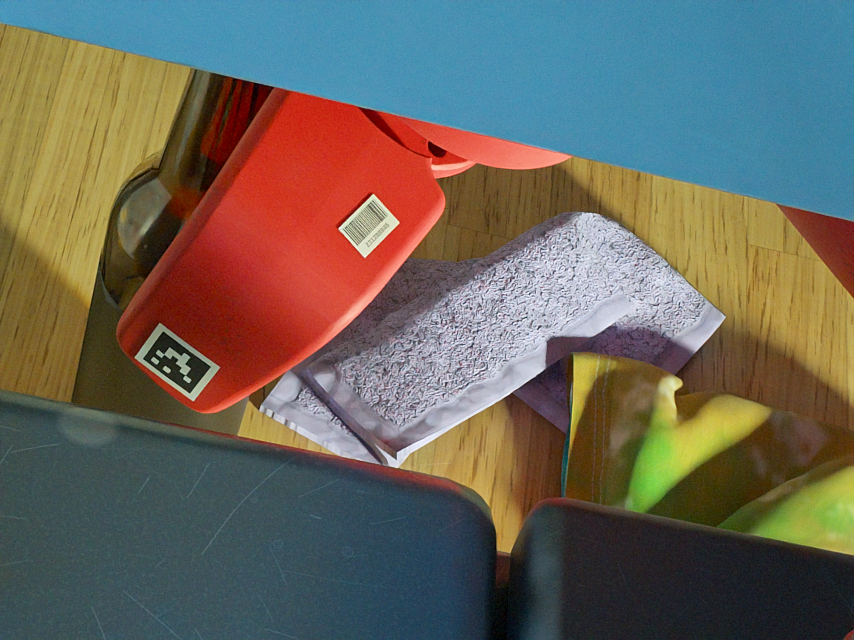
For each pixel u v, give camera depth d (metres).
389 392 0.904
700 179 0.238
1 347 0.908
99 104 0.993
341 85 0.236
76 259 0.940
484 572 0.517
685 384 0.951
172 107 0.999
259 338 0.644
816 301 0.990
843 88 0.226
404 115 0.238
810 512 0.879
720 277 0.989
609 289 0.936
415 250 0.972
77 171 0.969
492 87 0.233
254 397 0.913
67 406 0.525
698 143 0.234
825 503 0.882
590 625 0.509
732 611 0.517
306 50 0.233
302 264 0.634
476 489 0.903
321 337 0.638
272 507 0.514
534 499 0.904
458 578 0.512
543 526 0.525
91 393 0.836
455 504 0.523
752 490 0.904
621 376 0.917
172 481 0.514
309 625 0.498
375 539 0.513
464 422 0.921
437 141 0.630
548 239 0.936
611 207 1.004
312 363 0.918
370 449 0.901
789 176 0.236
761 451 0.912
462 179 1.000
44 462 0.512
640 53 0.227
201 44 0.235
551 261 0.934
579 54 0.228
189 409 0.818
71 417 0.522
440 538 0.516
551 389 0.933
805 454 0.924
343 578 0.506
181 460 0.518
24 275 0.931
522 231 0.987
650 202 1.009
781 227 1.013
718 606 0.517
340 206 0.643
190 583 0.499
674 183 1.018
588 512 0.528
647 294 0.951
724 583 0.521
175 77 1.010
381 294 0.942
